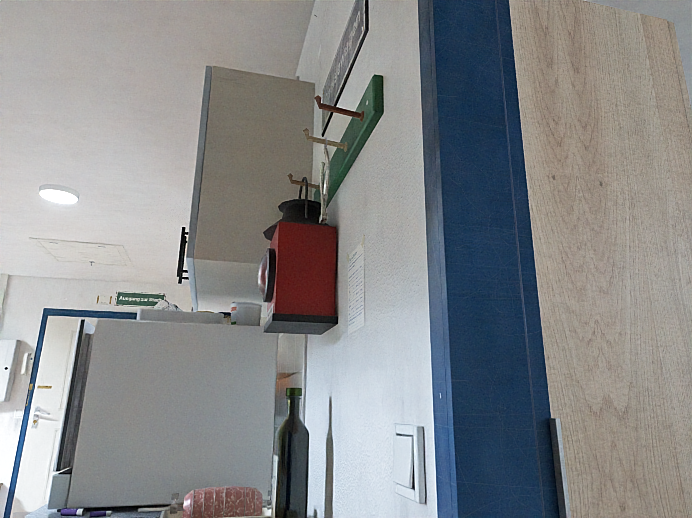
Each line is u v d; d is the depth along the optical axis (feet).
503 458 1.607
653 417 2.685
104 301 17.458
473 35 2.074
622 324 2.800
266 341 4.451
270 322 3.269
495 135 1.960
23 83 6.997
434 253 1.842
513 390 1.681
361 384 2.675
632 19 3.526
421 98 2.099
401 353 2.151
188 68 6.637
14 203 11.107
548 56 3.225
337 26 4.154
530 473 1.616
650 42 3.507
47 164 9.308
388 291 2.379
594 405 2.616
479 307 1.735
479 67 2.035
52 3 5.613
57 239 13.450
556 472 1.666
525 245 1.893
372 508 2.347
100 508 3.957
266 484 4.134
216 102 4.697
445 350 1.690
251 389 4.308
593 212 2.968
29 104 7.477
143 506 4.040
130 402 4.047
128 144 8.565
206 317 4.501
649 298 2.897
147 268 16.154
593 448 2.547
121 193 10.523
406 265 2.179
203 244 4.299
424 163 2.007
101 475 3.861
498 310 1.750
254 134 4.706
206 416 4.160
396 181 2.398
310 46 5.583
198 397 4.184
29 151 8.846
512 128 2.033
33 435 15.961
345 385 2.985
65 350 16.839
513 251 1.833
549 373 2.601
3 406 16.007
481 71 2.031
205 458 4.073
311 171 4.750
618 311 2.818
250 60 6.469
